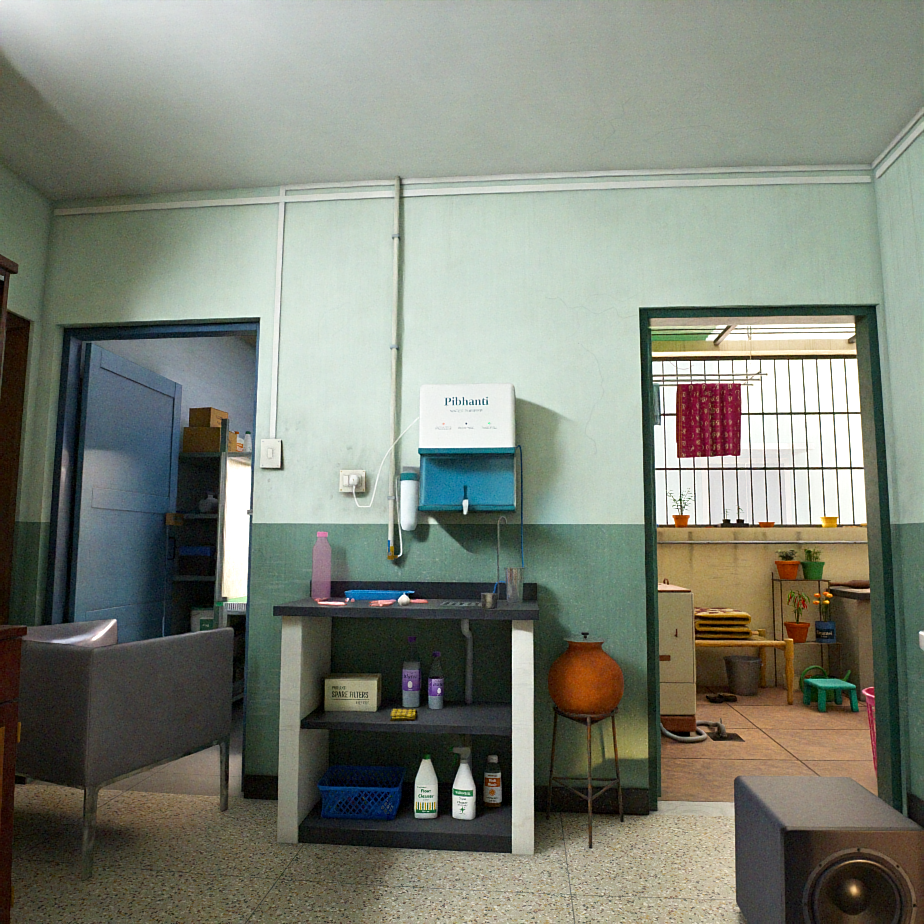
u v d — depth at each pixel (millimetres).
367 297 3032
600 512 2840
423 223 3046
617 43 2208
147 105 2529
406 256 3036
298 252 3085
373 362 2997
